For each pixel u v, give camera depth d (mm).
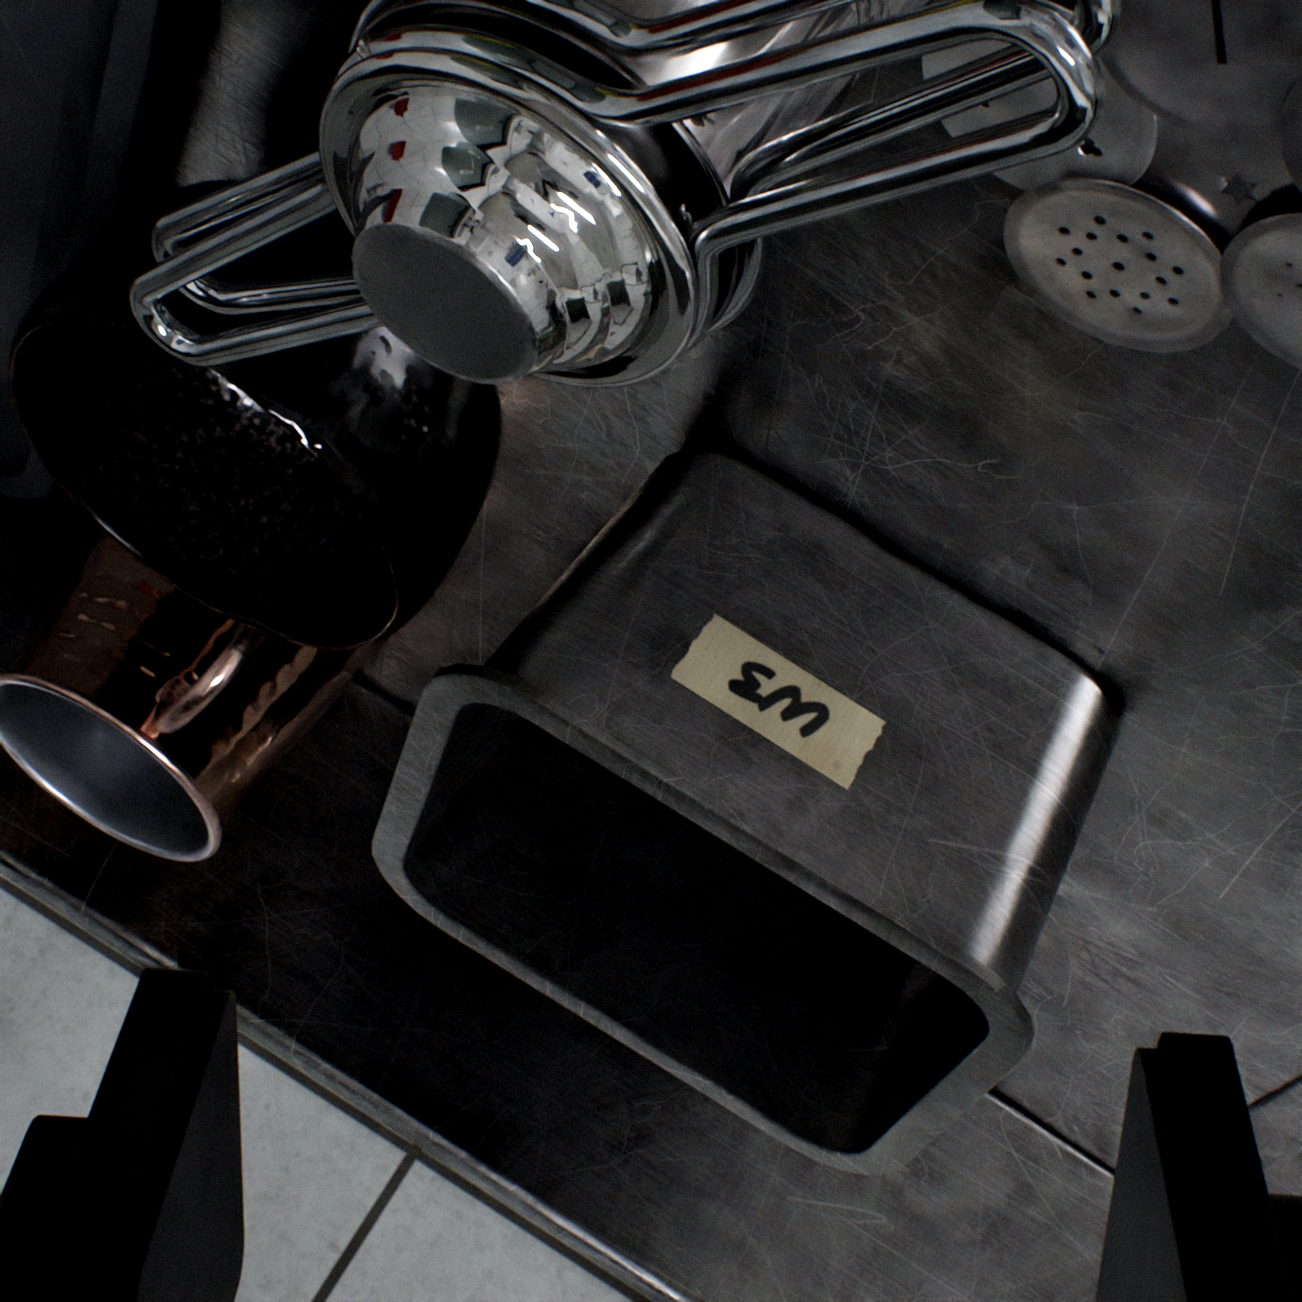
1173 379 580
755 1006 750
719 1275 841
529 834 758
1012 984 632
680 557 659
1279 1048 777
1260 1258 189
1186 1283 188
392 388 634
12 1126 821
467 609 820
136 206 739
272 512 731
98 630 758
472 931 744
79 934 851
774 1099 741
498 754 754
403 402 636
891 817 637
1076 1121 879
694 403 677
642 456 707
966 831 640
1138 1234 208
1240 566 618
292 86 660
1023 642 673
